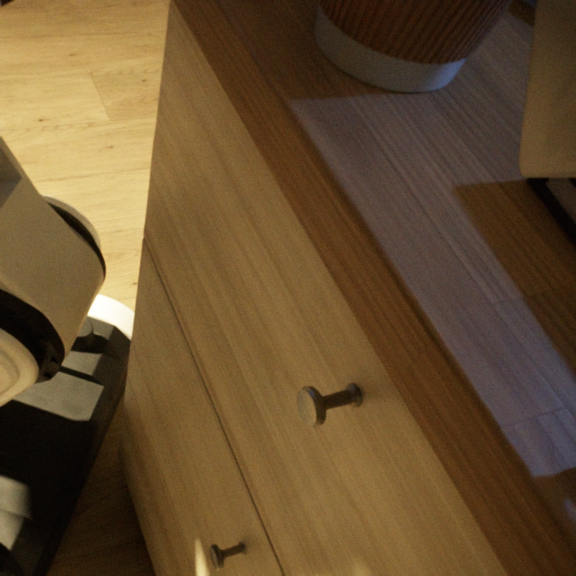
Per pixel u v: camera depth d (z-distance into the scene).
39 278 0.583
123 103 1.710
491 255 0.237
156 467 0.777
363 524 0.332
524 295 0.229
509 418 0.197
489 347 0.212
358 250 0.240
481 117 0.287
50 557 0.936
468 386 0.202
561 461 0.192
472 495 0.210
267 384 0.408
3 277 0.553
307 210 0.268
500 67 0.313
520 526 0.193
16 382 0.607
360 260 0.240
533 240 0.246
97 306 1.082
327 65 0.289
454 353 0.208
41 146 1.564
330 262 0.260
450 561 0.270
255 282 0.392
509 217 0.251
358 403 0.307
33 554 0.855
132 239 1.449
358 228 0.237
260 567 0.497
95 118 1.657
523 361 0.211
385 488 0.304
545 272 0.237
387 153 0.261
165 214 0.531
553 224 0.253
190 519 0.673
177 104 0.452
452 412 0.210
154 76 1.800
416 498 0.283
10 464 0.913
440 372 0.211
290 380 0.376
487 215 0.250
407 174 0.256
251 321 0.411
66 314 0.607
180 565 0.768
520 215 0.253
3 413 0.957
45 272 0.590
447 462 0.218
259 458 0.449
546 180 0.263
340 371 0.320
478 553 0.252
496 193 0.258
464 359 0.207
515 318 0.221
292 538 0.424
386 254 0.229
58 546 0.979
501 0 0.254
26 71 1.713
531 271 0.236
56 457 0.930
